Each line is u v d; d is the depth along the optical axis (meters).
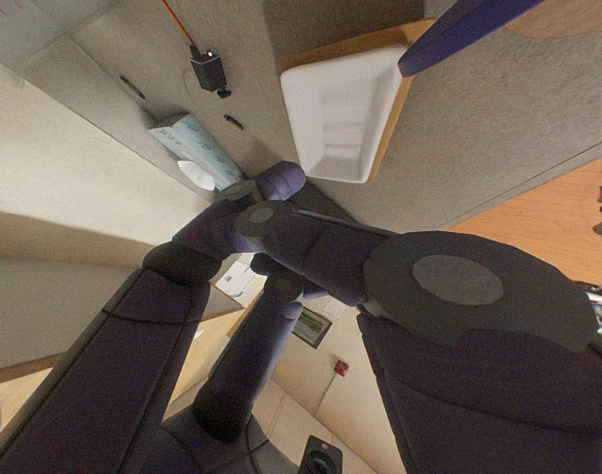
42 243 0.292
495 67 0.089
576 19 0.053
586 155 0.106
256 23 0.115
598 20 0.052
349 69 0.090
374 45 0.082
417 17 0.085
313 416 1.591
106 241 0.365
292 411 1.544
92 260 0.364
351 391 1.618
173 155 0.365
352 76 0.101
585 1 0.051
